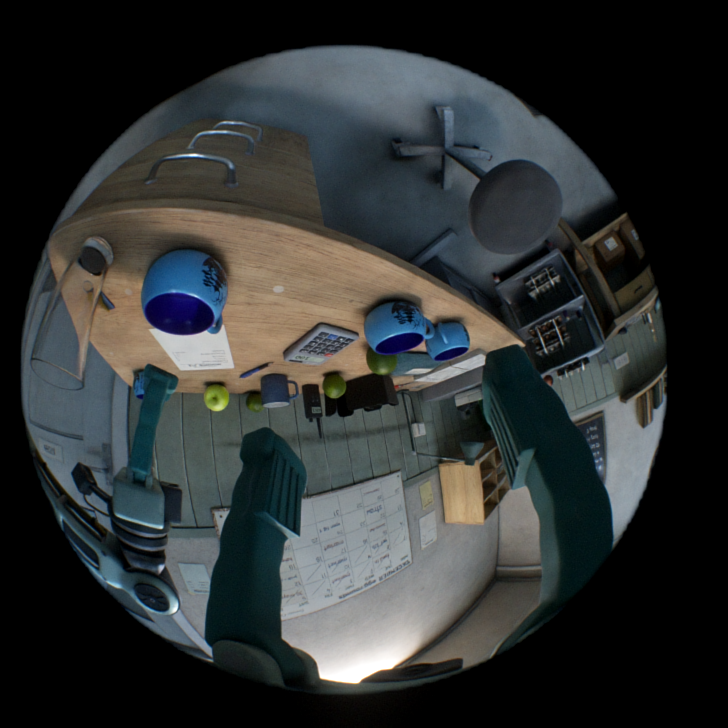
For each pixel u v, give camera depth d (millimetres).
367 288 319
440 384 1186
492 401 64
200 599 344
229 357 457
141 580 55
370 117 401
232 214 160
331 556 683
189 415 629
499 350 62
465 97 206
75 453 312
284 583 542
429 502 1056
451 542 1047
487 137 385
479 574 1092
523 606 504
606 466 655
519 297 1447
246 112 295
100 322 206
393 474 984
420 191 753
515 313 1513
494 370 60
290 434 810
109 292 169
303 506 720
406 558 839
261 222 179
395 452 1049
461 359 730
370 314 361
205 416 661
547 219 301
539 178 198
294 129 425
